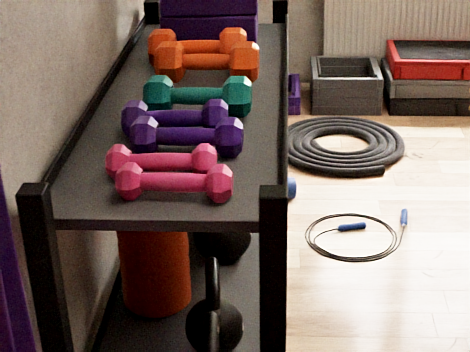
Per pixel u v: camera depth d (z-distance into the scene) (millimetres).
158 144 1340
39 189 1089
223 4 1809
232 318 1487
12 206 1128
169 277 1601
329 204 3185
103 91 1572
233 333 1483
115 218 1132
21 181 1166
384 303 2568
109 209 1156
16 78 1138
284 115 1399
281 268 1099
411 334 2417
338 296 2612
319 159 3495
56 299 1153
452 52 3972
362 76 4287
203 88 1461
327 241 2929
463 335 2402
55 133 1339
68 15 1407
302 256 2841
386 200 3201
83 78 1521
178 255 1596
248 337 1576
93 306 1616
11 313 946
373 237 2944
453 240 2906
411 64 3874
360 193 3262
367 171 3382
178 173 1168
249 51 1591
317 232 2990
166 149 1342
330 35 4244
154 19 2056
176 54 1609
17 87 1143
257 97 1553
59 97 1360
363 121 3875
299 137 3711
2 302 817
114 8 1787
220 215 1131
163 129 1309
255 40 1843
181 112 1375
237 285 1742
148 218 1129
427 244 2887
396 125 3897
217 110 1355
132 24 2000
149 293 1610
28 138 1197
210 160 1213
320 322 2489
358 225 2987
